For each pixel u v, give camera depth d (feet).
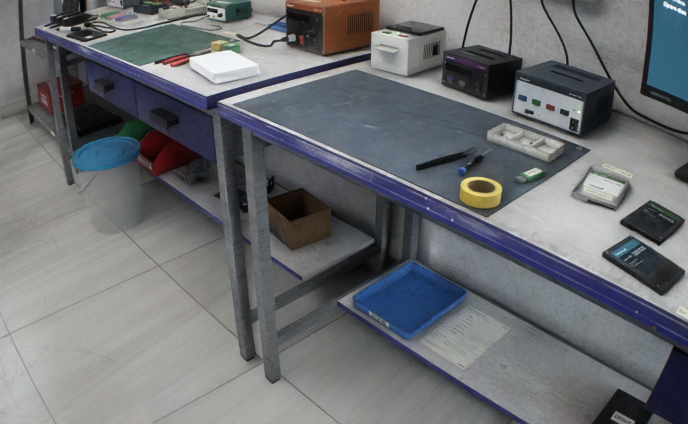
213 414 4.582
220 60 4.197
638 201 2.543
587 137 3.202
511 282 4.947
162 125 4.489
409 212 5.406
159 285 6.097
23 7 10.187
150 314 5.677
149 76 4.319
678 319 1.795
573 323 4.559
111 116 9.173
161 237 6.910
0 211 7.463
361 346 5.327
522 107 3.404
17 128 10.348
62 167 8.668
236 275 4.643
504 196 2.565
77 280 6.125
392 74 4.135
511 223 2.376
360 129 3.219
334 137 3.123
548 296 4.681
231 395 4.778
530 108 3.362
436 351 4.507
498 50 4.237
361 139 3.100
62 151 7.819
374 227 6.088
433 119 3.360
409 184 2.671
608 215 2.430
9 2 9.833
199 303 5.857
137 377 4.906
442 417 4.560
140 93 4.904
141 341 5.324
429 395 4.781
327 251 5.729
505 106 3.600
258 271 4.315
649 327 2.063
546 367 4.293
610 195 2.526
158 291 6.006
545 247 2.218
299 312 5.748
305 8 4.483
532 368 4.295
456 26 4.443
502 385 4.158
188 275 6.257
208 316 5.679
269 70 4.232
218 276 6.250
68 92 7.824
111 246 6.735
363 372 5.036
